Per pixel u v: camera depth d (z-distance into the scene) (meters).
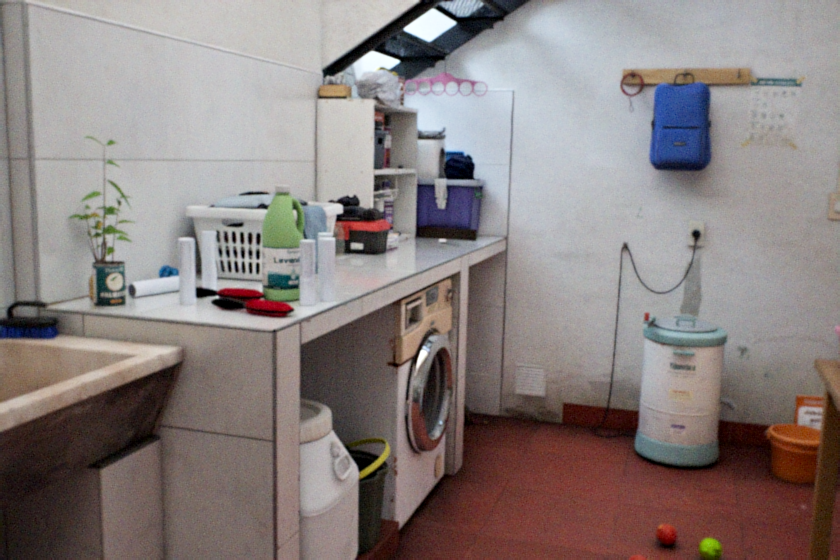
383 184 3.865
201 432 1.926
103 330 1.972
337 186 3.449
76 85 2.093
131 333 1.948
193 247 2.084
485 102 4.093
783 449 3.486
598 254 4.024
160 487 1.973
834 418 2.372
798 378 3.820
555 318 4.134
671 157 3.651
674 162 3.657
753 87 3.708
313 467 2.120
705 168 3.819
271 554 1.912
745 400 3.906
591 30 3.890
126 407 1.776
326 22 3.439
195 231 2.650
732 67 3.725
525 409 4.247
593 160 3.970
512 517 3.078
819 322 3.760
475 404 4.328
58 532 1.823
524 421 4.213
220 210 2.471
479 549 2.819
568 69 3.948
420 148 3.983
